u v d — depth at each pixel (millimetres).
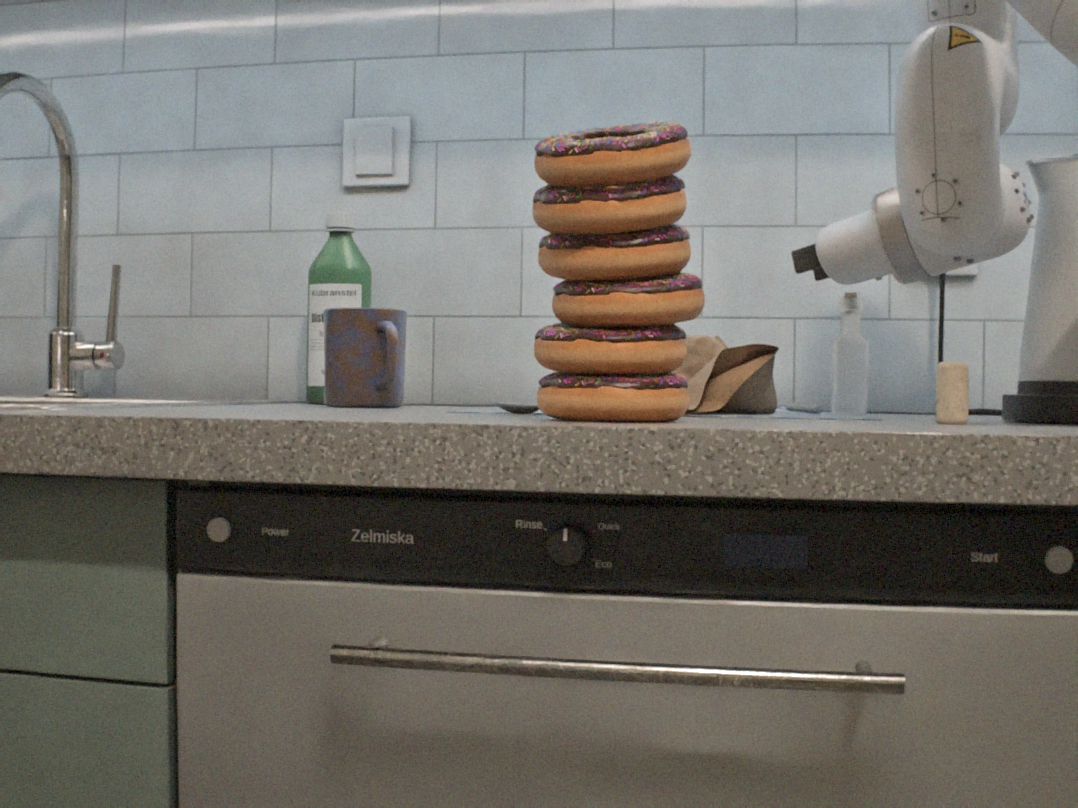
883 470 671
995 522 693
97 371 1430
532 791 746
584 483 703
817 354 1275
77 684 810
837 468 676
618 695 736
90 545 806
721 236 1292
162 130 1411
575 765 741
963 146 837
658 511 730
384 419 771
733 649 722
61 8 1436
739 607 722
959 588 697
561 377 793
